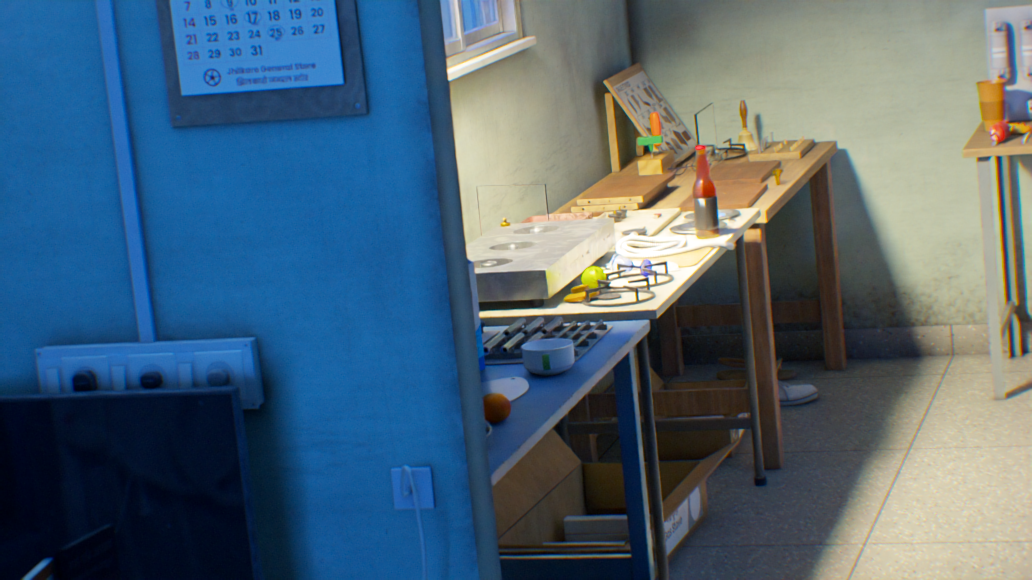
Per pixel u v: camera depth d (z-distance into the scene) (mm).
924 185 8172
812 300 8202
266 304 4157
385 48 4014
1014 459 6931
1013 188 8095
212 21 4063
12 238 4261
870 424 7466
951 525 6382
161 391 3988
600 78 7944
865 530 6414
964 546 6198
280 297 4148
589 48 7832
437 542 4155
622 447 5549
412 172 4042
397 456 4145
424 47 4008
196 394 3970
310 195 4099
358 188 4074
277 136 4094
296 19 4024
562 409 4836
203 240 4166
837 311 8161
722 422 6923
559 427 7295
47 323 4274
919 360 8222
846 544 6312
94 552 4073
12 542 4111
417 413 4120
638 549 5584
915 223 8205
